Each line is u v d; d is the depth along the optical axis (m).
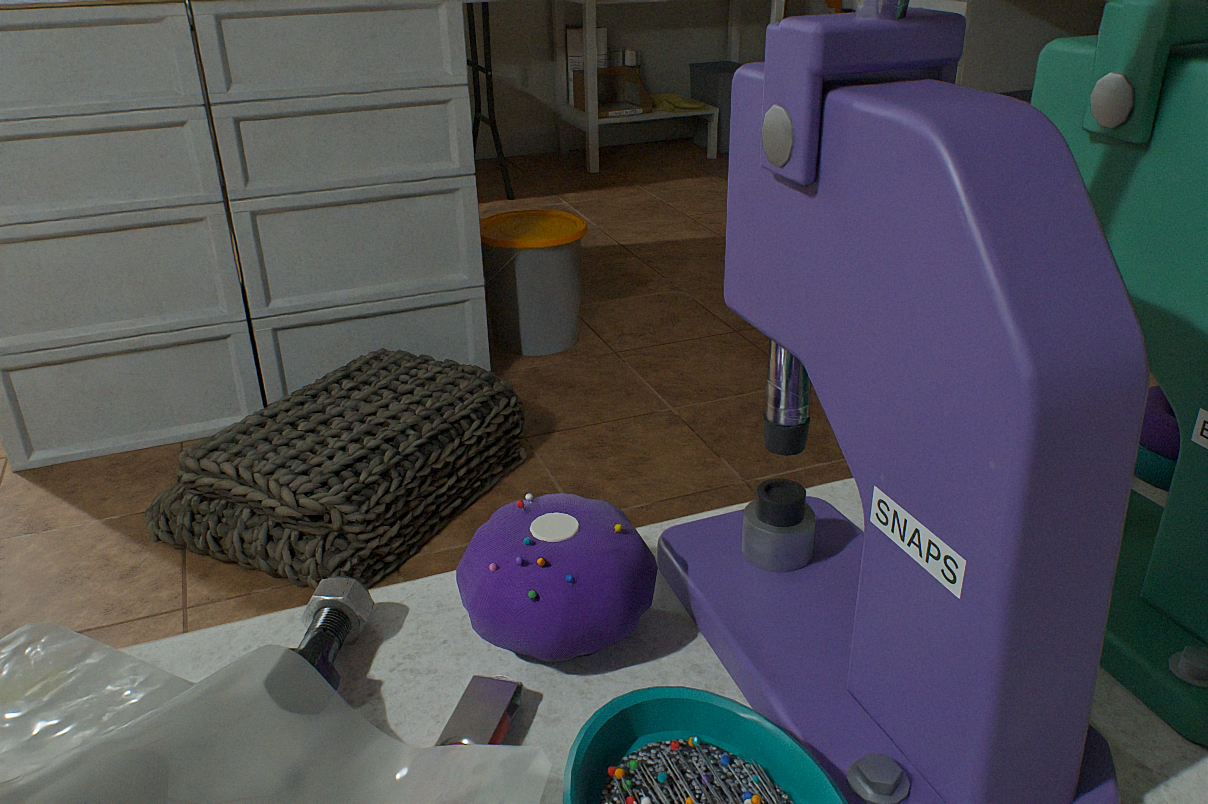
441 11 1.943
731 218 0.342
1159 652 0.342
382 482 1.654
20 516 1.858
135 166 1.868
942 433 0.256
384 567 1.668
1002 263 0.230
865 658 0.311
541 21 4.213
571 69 4.235
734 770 0.297
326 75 1.922
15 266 1.864
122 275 1.939
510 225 2.453
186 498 1.685
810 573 0.385
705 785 0.291
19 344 1.909
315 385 1.937
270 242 2.015
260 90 1.878
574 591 0.343
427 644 0.377
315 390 1.885
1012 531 0.239
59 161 1.819
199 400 2.096
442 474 1.768
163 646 0.378
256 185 1.950
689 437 2.082
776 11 4.094
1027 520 0.238
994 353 0.232
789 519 0.380
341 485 1.605
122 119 1.814
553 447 2.055
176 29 1.787
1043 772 0.276
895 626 0.292
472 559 0.363
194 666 0.368
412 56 1.964
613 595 0.348
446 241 2.146
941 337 0.249
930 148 0.241
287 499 1.554
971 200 0.234
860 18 0.273
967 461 0.248
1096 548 0.250
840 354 0.294
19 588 1.661
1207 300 0.319
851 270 0.281
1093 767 0.298
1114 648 0.349
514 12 4.159
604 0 3.848
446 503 1.798
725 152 4.362
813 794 0.283
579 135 4.467
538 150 4.428
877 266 0.269
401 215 2.088
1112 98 0.330
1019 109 0.251
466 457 1.812
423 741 0.333
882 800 0.287
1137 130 0.325
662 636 0.378
